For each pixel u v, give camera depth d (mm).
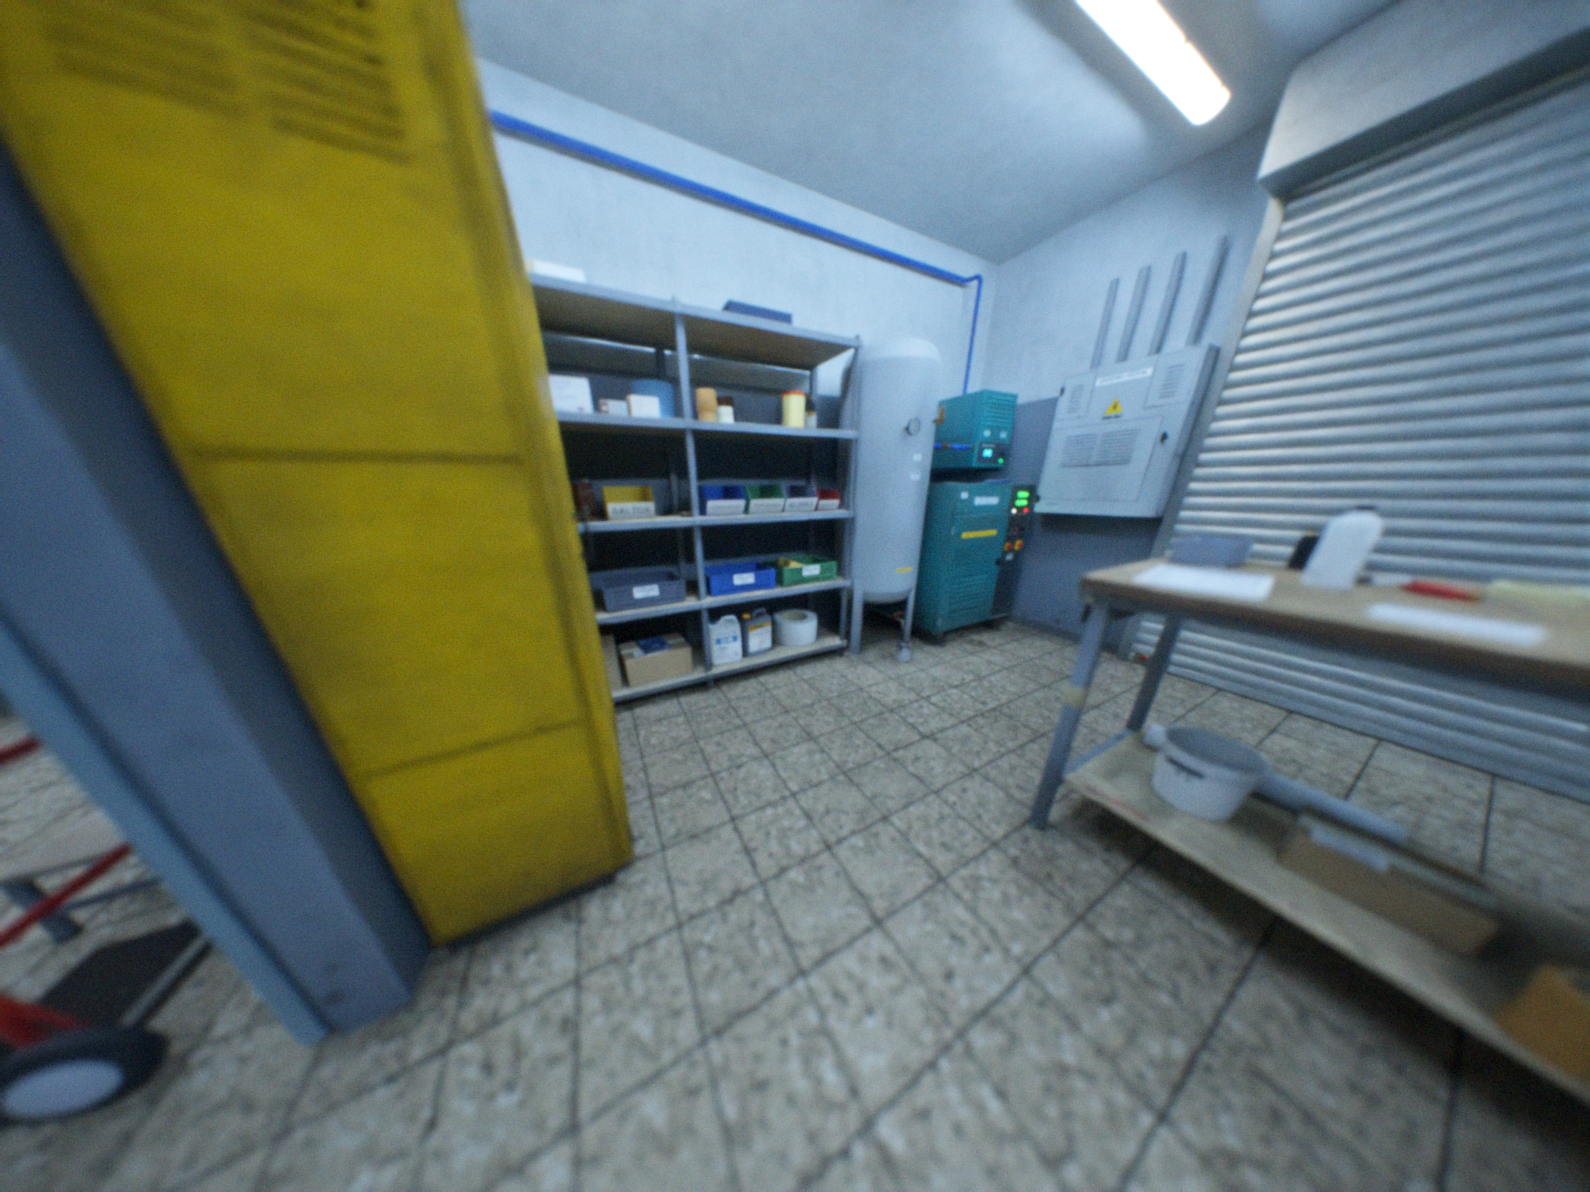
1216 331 1938
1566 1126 672
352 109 506
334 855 718
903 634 2793
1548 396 1280
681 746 1694
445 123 546
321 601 636
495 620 762
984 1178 629
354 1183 632
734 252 1998
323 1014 791
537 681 834
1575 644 550
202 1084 740
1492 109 1286
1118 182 2048
